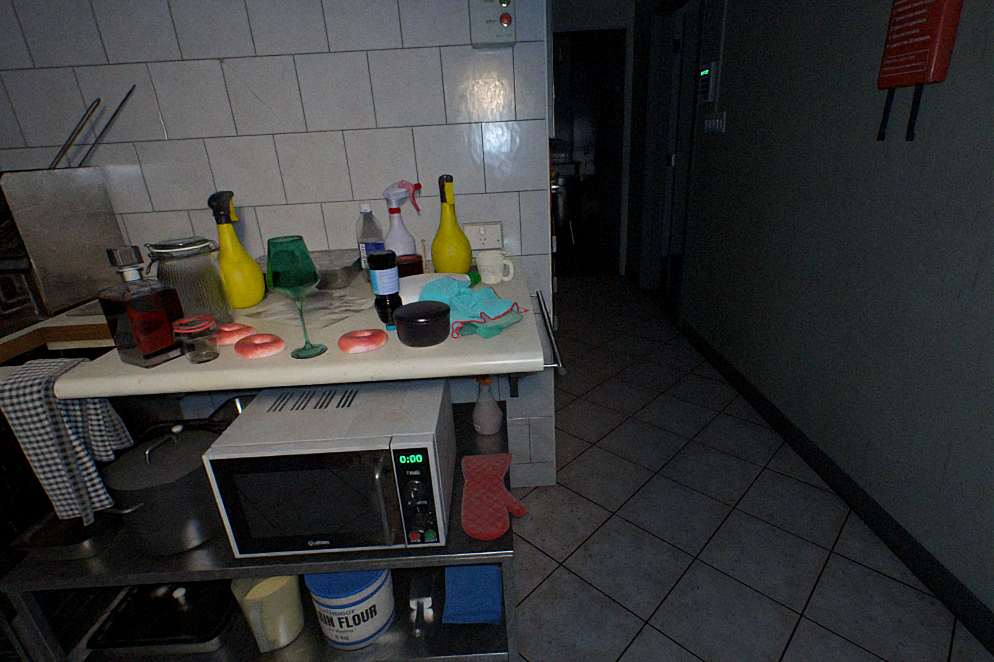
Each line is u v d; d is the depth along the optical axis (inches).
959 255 50.55
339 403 45.33
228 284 46.77
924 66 51.09
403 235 56.16
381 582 47.32
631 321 140.61
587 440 87.19
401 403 44.32
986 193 47.39
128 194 59.27
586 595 57.92
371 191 59.91
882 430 62.42
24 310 53.37
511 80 55.98
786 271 81.34
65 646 54.17
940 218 52.47
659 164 152.79
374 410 43.40
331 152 58.20
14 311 52.58
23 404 34.72
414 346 36.61
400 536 41.67
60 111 55.85
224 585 52.65
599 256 216.73
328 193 59.86
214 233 61.19
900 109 56.78
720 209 104.06
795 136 76.78
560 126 297.12
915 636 51.32
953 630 51.76
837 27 66.18
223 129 56.99
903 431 59.09
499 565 56.28
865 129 62.28
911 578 57.78
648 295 161.69
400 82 55.74
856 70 63.22
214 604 50.49
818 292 73.44
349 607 45.53
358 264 58.23
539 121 57.61
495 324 38.88
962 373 50.99
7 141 56.81
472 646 47.44
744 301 96.07
